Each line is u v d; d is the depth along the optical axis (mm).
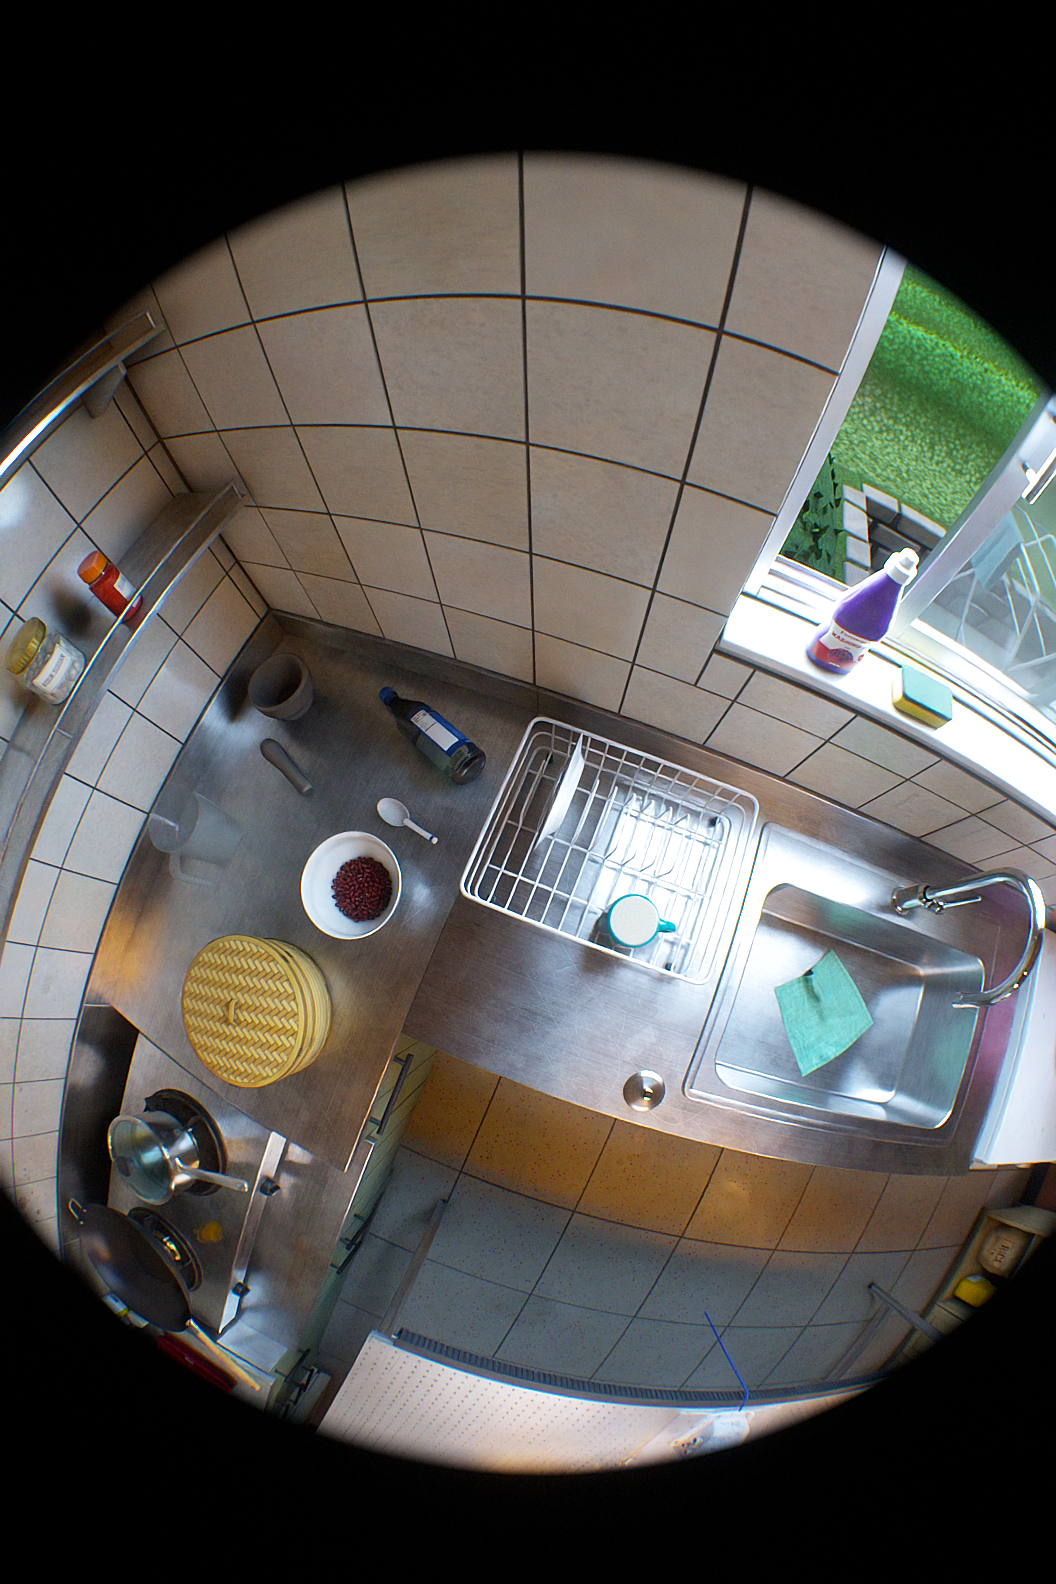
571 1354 1072
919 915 767
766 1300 1120
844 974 918
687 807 832
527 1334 1108
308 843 810
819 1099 751
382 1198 1283
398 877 751
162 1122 605
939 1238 1113
